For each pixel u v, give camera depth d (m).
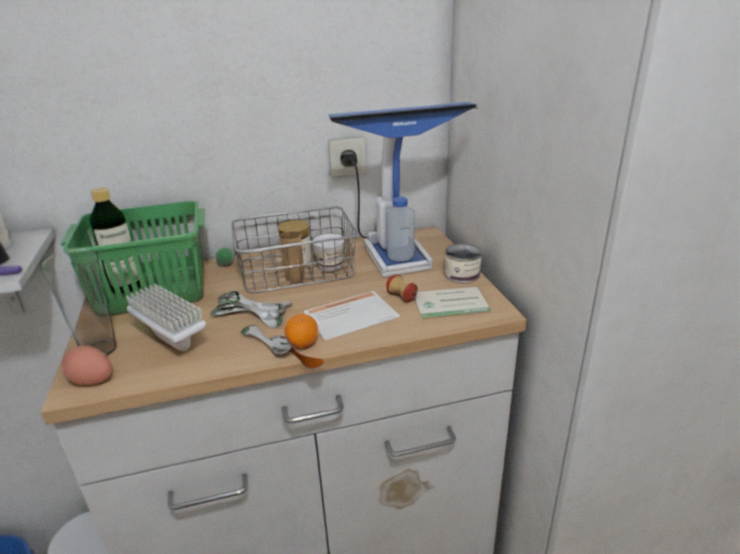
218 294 1.078
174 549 1.012
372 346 0.908
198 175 1.134
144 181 1.110
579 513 1.028
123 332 0.968
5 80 0.968
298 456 0.990
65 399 0.813
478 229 1.164
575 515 1.028
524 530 1.173
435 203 1.317
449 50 1.157
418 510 1.155
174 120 1.073
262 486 1.000
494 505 1.220
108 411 0.819
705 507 1.150
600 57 0.710
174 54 1.021
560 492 0.997
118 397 0.814
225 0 1.003
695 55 0.645
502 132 0.996
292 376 0.883
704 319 0.869
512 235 1.020
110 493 0.912
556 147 0.838
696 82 0.662
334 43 1.089
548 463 1.021
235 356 0.895
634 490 1.044
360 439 1.013
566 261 0.859
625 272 0.775
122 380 0.848
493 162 1.049
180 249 0.985
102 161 1.072
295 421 0.900
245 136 1.124
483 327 0.948
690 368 0.917
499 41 0.956
